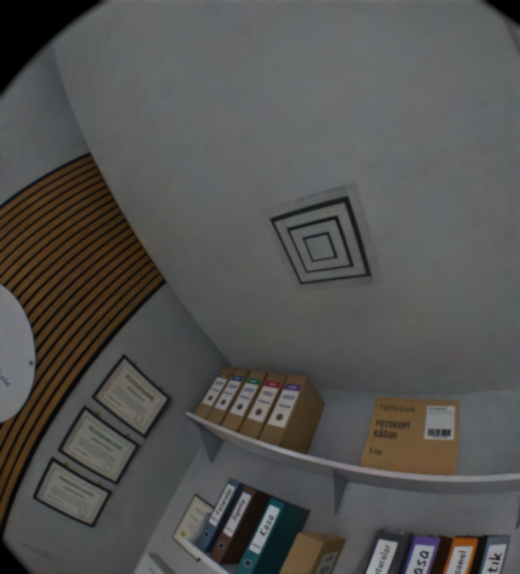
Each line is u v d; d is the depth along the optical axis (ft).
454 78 0.722
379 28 0.641
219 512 1.967
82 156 2.000
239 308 3.355
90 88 1.258
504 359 2.078
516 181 0.989
